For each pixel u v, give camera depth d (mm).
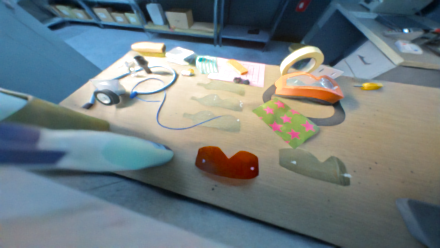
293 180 221
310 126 277
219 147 258
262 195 208
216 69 416
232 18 2019
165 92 356
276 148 257
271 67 430
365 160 242
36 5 2324
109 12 2212
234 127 287
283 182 219
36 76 783
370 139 268
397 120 297
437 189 213
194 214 179
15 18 659
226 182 220
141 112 313
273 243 159
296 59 312
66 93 949
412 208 183
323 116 305
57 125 194
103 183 202
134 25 2260
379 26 793
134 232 85
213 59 455
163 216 155
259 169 232
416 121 296
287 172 229
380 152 251
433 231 179
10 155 55
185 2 1969
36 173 178
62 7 2305
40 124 176
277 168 233
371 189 213
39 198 94
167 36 2299
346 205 200
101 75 404
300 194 209
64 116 200
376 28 774
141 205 166
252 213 194
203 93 354
